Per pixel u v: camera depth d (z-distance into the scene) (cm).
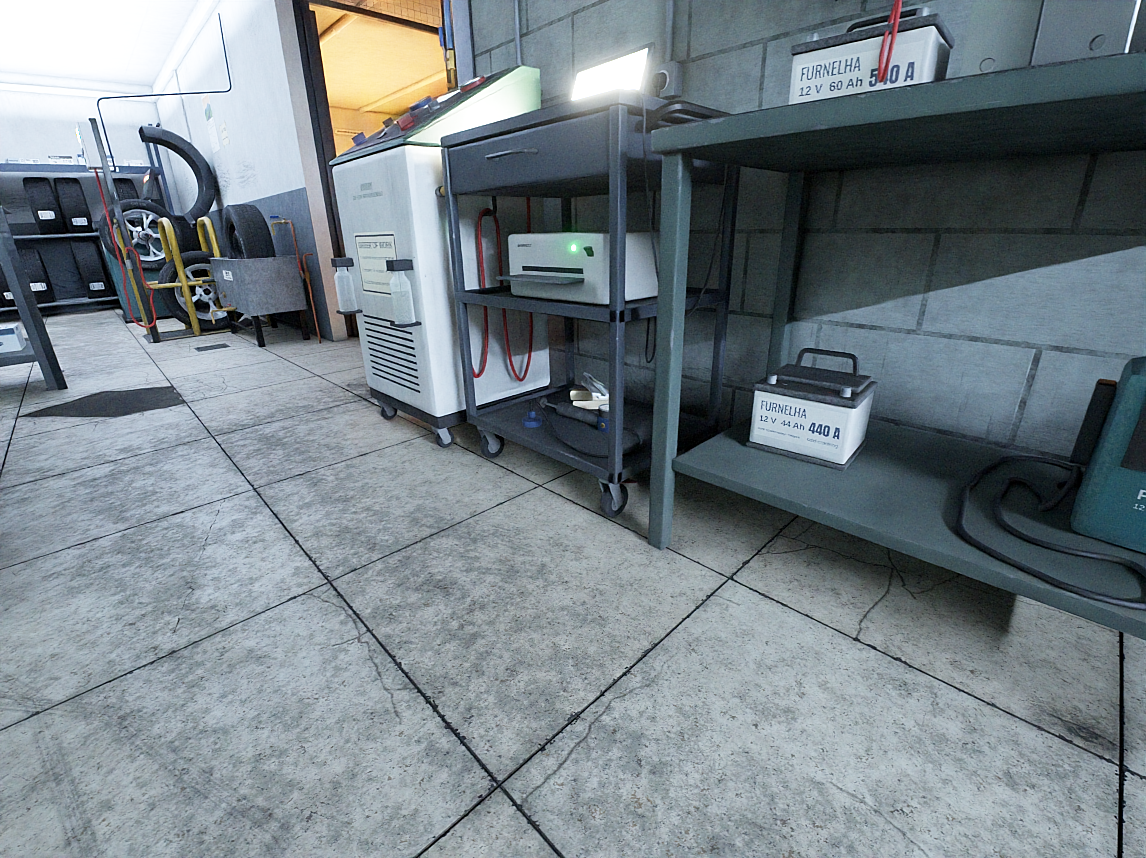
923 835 58.5
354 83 612.6
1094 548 73.6
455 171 130.3
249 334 389.8
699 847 58.5
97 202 570.1
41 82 513.6
